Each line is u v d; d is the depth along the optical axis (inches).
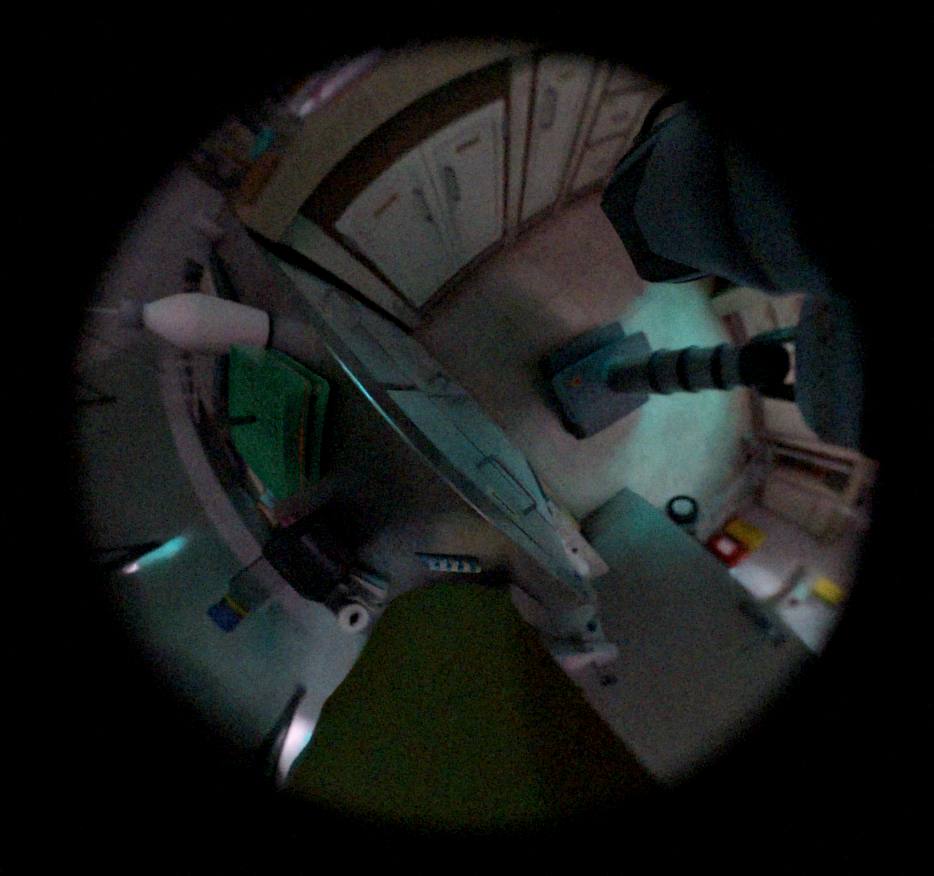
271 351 5.49
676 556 17.07
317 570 6.15
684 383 10.93
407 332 36.15
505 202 15.80
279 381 3.94
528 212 19.56
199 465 7.50
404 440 6.04
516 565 7.03
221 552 6.25
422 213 12.56
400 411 6.99
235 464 9.40
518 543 6.75
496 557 7.01
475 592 4.36
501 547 6.79
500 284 30.38
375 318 17.41
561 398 30.66
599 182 14.74
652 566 19.54
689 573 13.47
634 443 34.94
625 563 24.33
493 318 32.91
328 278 16.53
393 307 25.36
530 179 12.37
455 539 7.01
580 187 15.68
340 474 7.08
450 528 6.85
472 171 9.27
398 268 18.73
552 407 36.30
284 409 4.19
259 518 10.65
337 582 6.77
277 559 4.75
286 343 5.70
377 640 2.09
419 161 6.37
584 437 32.19
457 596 4.18
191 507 5.56
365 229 10.74
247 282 4.92
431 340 36.04
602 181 14.48
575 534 22.16
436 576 8.14
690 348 9.81
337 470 7.05
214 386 8.10
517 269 28.73
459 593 4.36
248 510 10.07
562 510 35.56
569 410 29.78
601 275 25.67
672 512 33.11
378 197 8.19
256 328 4.76
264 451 5.06
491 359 35.51
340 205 6.98
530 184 13.33
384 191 7.89
